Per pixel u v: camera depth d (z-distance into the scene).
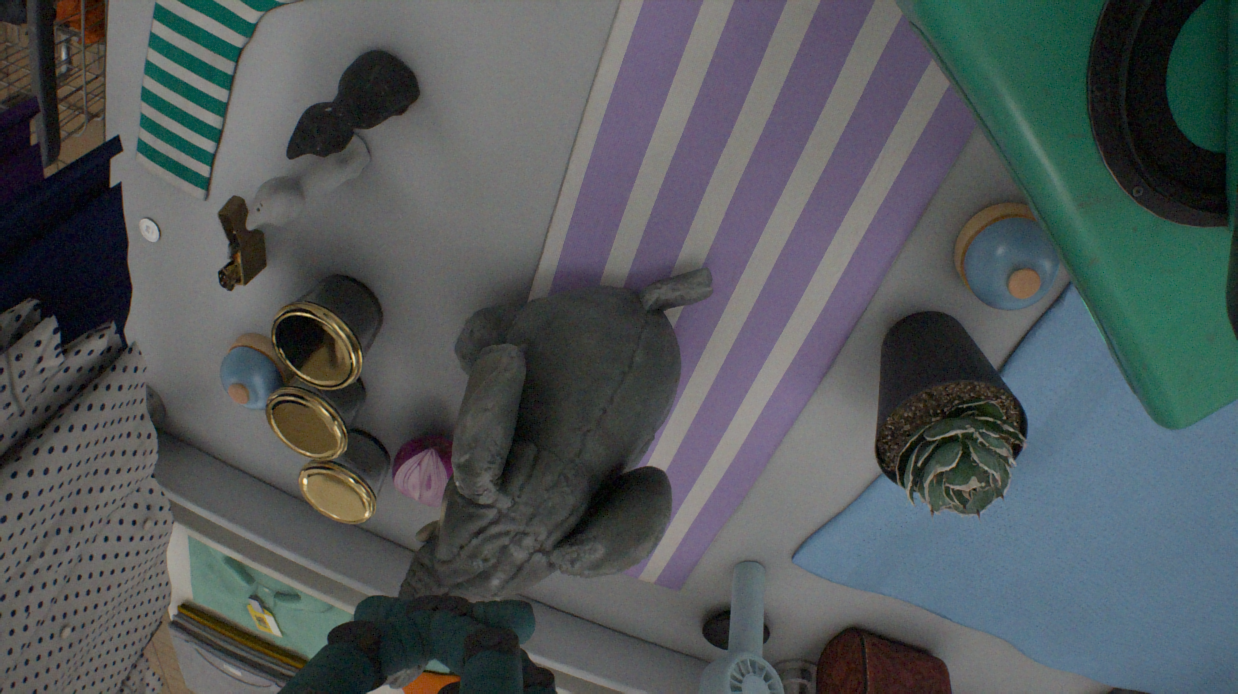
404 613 0.221
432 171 0.498
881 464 0.460
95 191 0.353
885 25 0.391
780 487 0.633
